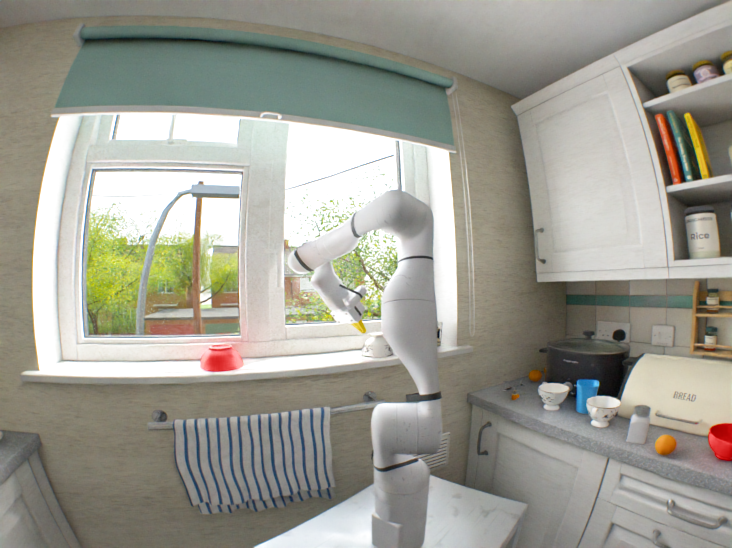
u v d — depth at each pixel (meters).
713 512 0.279
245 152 0.888
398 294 0.501
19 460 0.381
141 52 0.620
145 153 0.764
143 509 0.582
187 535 0.618
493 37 0.851
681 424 0.496
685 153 0.585
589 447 0.584
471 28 0.818
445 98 1.031
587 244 0.895
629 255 0.758
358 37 0.892
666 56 0.550
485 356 1.059
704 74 0.496
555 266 1.008
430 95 1.002
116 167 0.740
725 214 0.642
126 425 0.605
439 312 1.101
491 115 1.148
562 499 0.626
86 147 0.685
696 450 0.402
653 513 0.393
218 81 0.715
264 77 0.767
